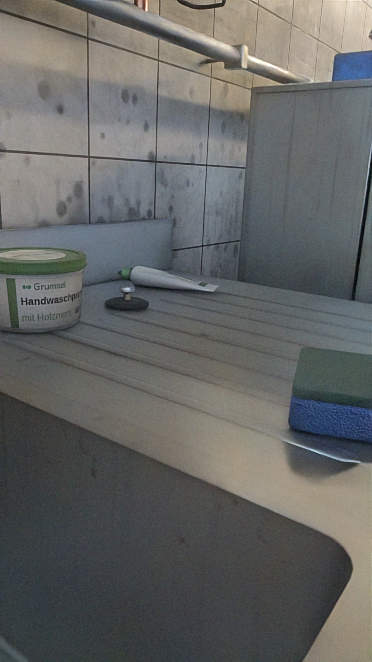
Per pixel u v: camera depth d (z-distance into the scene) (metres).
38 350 0.485
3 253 0.564
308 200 0.902
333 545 0.249
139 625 0.348
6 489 0.417
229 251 1.109
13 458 0.403
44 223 0.702
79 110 0.711
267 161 0.932
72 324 0.567
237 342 0.532
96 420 0.356
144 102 0.810
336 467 0.311
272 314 0.656
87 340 0.519
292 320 0.632
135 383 0.418
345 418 0.340
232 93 0.999
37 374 0.433
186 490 0.301
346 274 0.889
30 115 0.651
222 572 0.296
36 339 0.522
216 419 0.366
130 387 0.415
